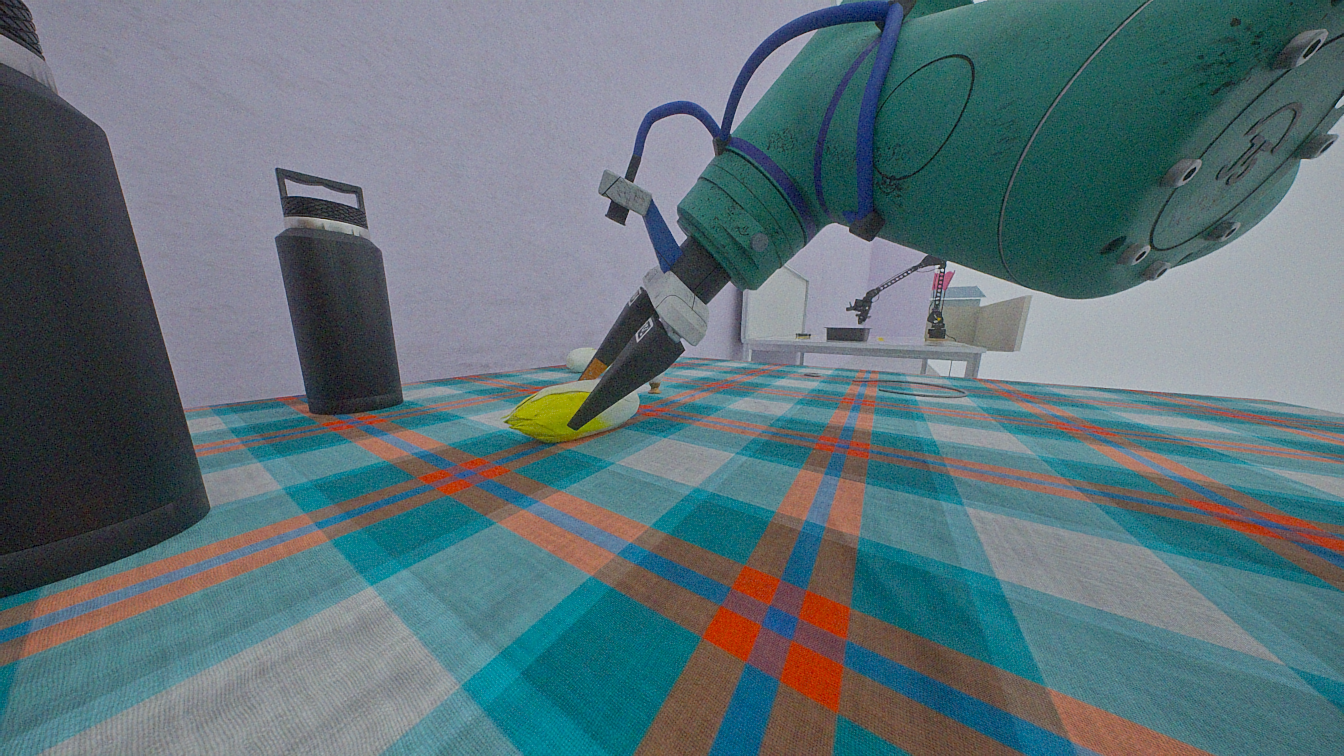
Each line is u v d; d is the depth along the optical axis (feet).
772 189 0.724
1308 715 0.327
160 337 0.570
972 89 0.410
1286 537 0.613
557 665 0.362
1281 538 0.610
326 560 0.513
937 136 0.446
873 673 0.359
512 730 0.304
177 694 0.328
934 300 7.661
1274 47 0.264
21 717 0.307
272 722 0.307
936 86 0.447
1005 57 0.386
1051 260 0.391
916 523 0.637
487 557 0.526
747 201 0.736
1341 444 1.143
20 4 0.452
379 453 0.926
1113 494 0.764
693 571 0.503
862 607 0.444
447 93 2.320
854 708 0.326
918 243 0.559
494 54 2.541
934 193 0.470
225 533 0.573
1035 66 0.361
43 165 0.439
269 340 1.787
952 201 0.453
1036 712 0.325
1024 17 0.386
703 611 0.434
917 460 0.941
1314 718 0.324
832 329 6.896
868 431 1.197
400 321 2.253
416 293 2.310
